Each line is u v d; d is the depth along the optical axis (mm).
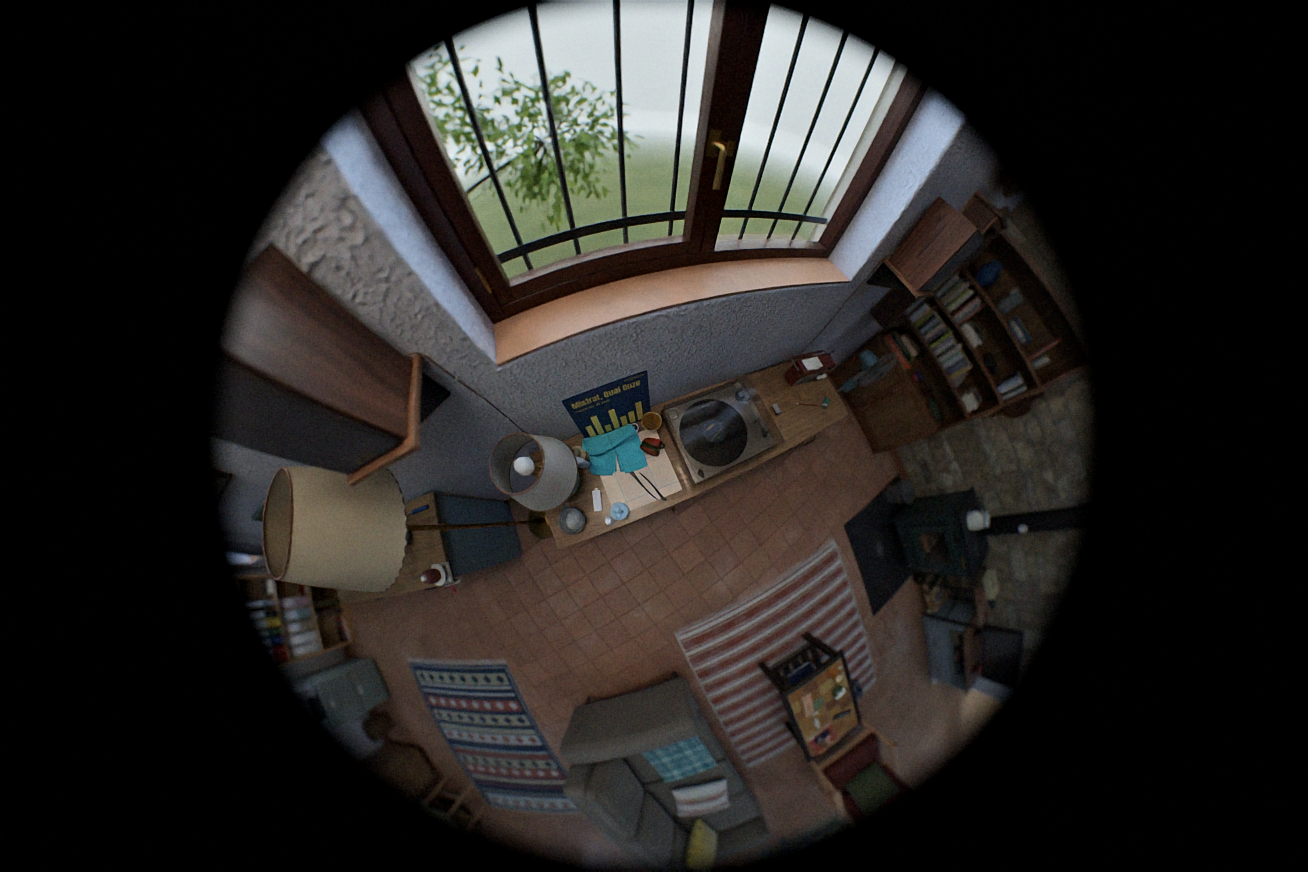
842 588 1483
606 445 997
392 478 419
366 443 226
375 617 1143
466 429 648
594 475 993
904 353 1313
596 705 1023
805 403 1142
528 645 1303
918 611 1328
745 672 1277
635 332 607
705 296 575
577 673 1255
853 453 1882
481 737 889
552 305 552
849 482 1791
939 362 1034
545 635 1345
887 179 334
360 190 89
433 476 799
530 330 524
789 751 930
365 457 244
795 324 887
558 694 1172
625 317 542
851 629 1348
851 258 629
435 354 369
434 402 406
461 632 1267
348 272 148
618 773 589
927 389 1217
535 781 755
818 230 687
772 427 1090
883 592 1440
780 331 903
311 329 118
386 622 1155
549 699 1147
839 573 1528
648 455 1027
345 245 120
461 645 1224
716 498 1734
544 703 1128
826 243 662
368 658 937
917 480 1629
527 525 1614
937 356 1042
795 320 853
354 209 97
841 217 542
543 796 676
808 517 1692
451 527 710
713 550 1610
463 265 352
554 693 1172
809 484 1781
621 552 1589
